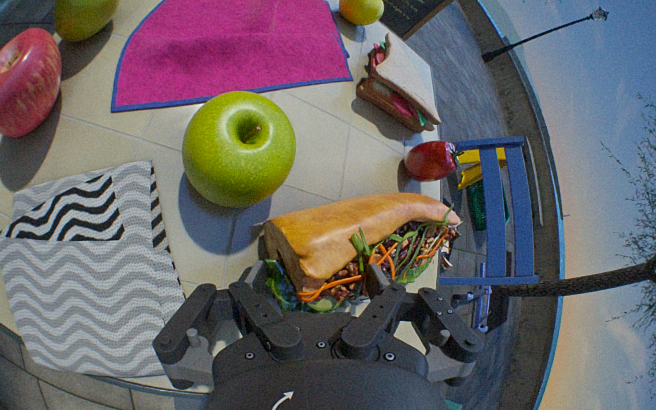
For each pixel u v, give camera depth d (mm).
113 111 113
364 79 291
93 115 101
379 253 193
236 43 167
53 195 74
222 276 159
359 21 279
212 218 161
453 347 80
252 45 180
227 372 58
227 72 176
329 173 233
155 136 138
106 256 101
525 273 493
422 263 249
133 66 120
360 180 257
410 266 227
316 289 148
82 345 68
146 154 133
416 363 70
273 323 79
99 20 72
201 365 63
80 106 91
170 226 140
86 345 70
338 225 151
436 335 96
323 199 224
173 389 111
